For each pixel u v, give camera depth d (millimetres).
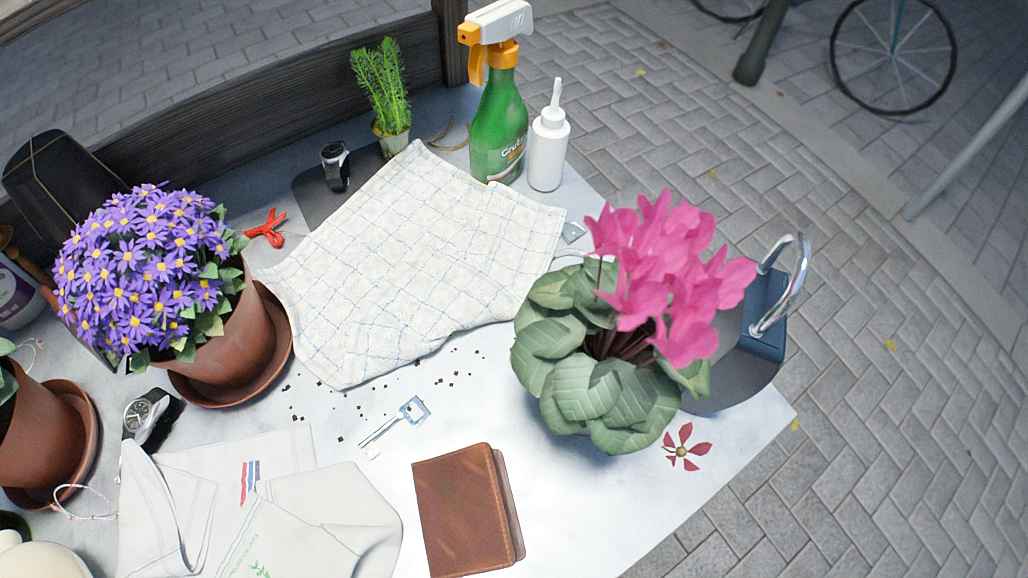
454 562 332
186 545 336
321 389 425
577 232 528
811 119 2075
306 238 501
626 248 214
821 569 1044
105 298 249
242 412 409
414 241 508
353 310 460
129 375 420
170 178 523
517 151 529
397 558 348
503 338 460
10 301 405
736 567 1063
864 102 2181
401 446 401
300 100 558
